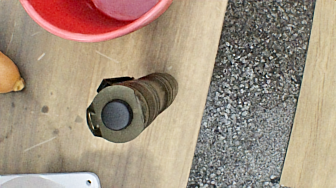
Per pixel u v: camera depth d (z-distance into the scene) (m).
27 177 0.310
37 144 0.317
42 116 0.313
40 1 0.219
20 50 0.310
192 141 0.301
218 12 0.288
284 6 1.042
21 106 0.315
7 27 0.309
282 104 1.076
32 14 0.206
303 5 1.036
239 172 1.111
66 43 0.305
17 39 0.309
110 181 0.312
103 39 0.204
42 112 0.313
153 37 0.296
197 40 0.292
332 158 1.066
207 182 1.118
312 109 1.059
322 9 1.027
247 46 1.072
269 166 1.098
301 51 1.050
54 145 0.315
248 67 1.071
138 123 0.160
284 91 1.069
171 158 0.304
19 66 0.311
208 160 1.118
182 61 0.295
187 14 0.291
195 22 0.291
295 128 1.070
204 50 0.292
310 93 1.055
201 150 1.117
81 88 0.307
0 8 0.309
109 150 0.309
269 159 1.096
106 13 0.291
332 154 1.065
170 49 0.295
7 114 0.317
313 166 1.075
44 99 0.312
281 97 1.074
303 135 1.069
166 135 0.302
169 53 0.296
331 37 1.032
